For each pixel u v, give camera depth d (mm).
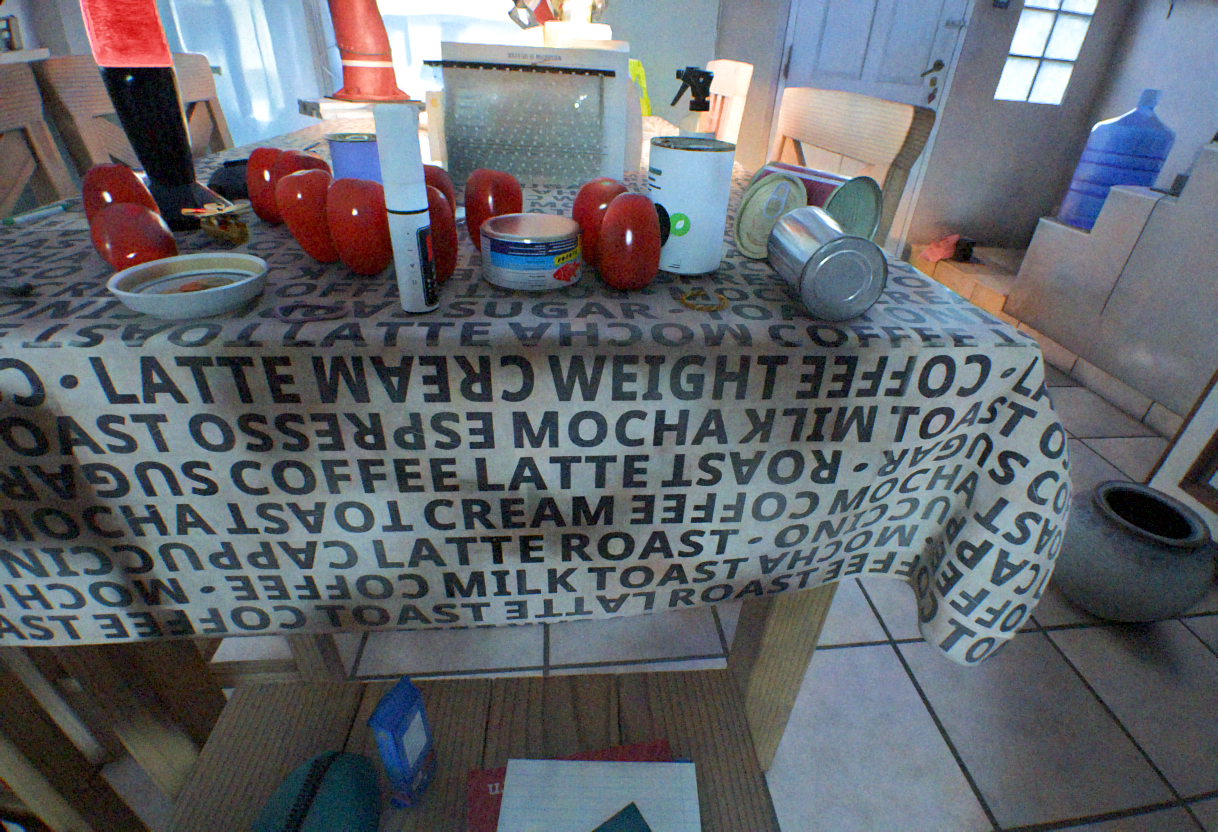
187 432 399
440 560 487
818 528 523
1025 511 484
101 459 402
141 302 370
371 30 1489
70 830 396
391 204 374
